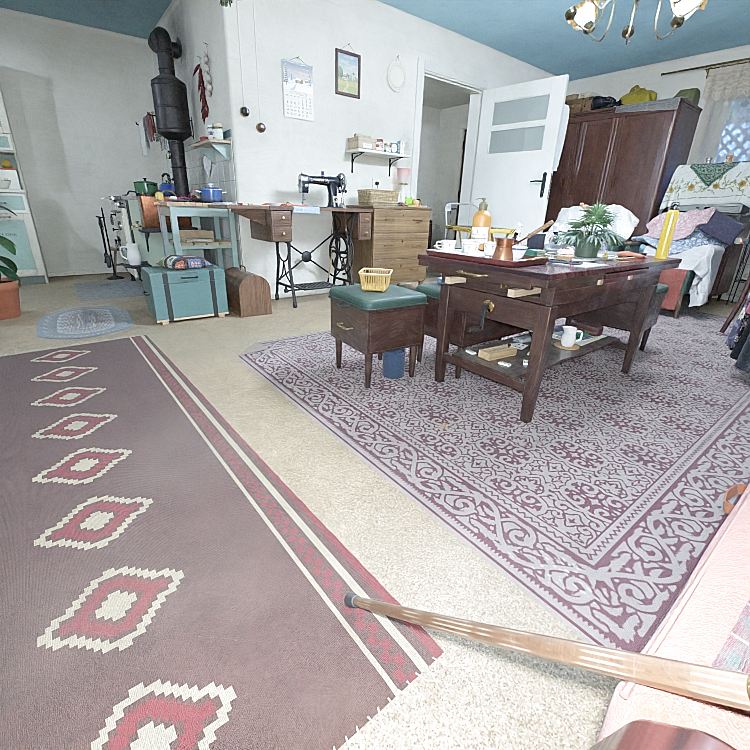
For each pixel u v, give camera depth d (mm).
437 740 618
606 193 4422
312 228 3568
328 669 708
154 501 1095
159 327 2638
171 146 3408
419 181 6899
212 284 2803
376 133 3651
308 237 3572
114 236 4524
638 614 821
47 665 693
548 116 3833
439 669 718
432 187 7116
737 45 3718
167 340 2394
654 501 1155
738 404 1789
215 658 718
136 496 1111
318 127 3311
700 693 262
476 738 622
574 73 4716
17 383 1761
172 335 2487
